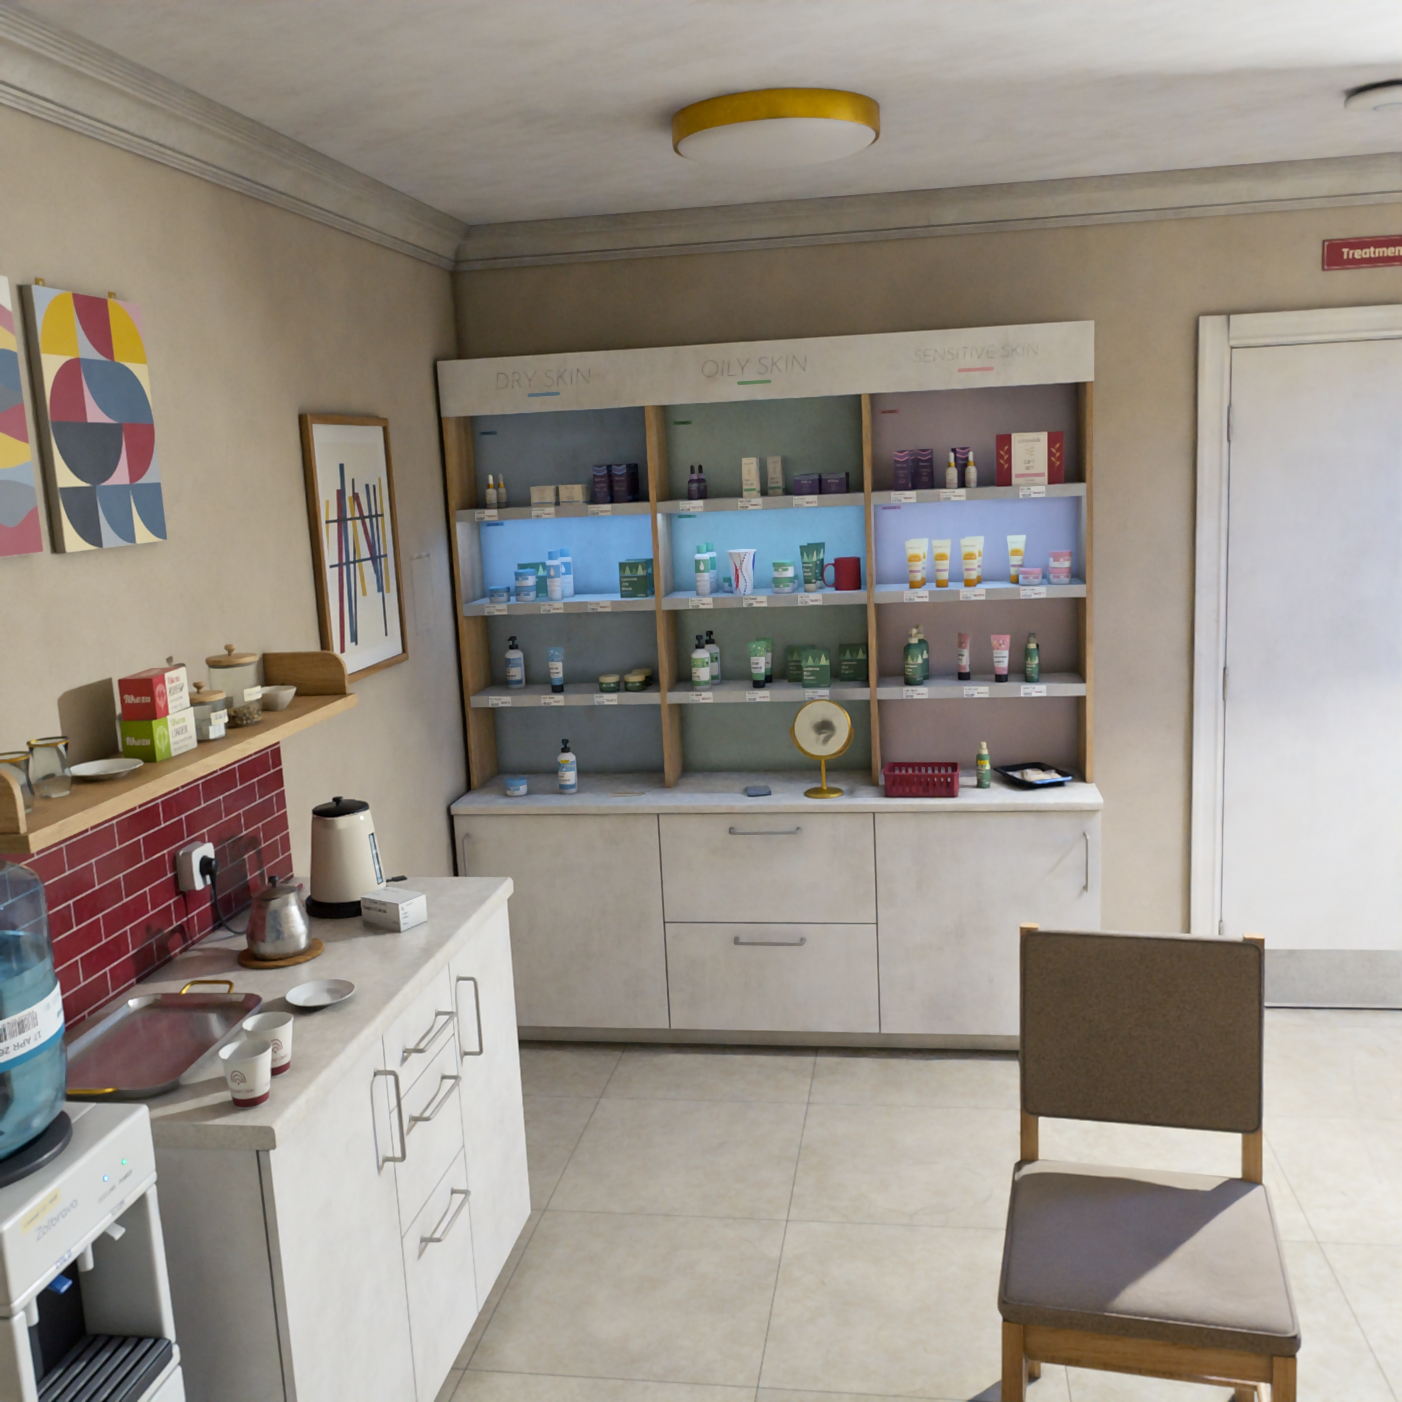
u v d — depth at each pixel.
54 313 2.301
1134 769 4.274
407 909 2.747
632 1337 2.866
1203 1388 2.629
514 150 3.233
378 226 3.691
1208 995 2.439
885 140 3.318
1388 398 3.967
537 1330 2.905
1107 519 4.153
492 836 4.181
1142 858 4.320
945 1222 3.234
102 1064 2.174
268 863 3.035
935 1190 3.375
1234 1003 2.431
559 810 4.116
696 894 4.112
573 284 4.275
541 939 4.216
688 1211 3.335
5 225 2.216
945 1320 2.872
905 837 3.981
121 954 2.479
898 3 2.301
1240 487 4.073
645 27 2.362
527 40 2.402
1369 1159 3.420
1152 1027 2.469
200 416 2.802
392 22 2.271
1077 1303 2.136
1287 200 3.904
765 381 3.991
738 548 4.316
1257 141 3.539
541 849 4.163
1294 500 4.057
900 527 4.226
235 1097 1.997
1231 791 4.236
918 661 4.104
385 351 3.776
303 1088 2.060
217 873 2.817
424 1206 2.547
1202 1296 2.131
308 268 3.311
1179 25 2.502
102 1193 1.750
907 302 4.130
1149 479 4.113
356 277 3.592
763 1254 3.141
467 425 4.336
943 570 4.057
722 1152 3.610
